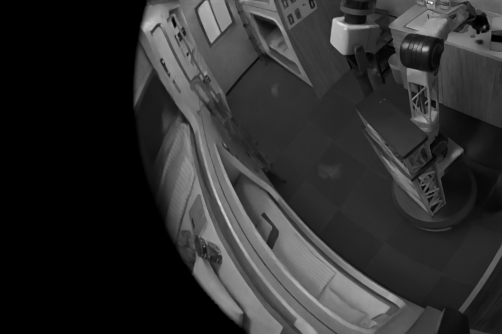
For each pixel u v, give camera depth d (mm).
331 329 265
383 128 784
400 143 746
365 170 1909
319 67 2304
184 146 460
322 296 811
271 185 1486
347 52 697
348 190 1772
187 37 1271
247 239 412
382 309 876
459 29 1720
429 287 1232
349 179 1843
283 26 1674
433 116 973
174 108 588
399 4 2274
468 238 1521
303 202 1638
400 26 1819
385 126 790
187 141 487
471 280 1272
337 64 2551
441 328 614
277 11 1542
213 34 1960
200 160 488
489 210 1671
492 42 1538
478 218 1631
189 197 316
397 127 787
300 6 1755
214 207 372
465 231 1562
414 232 1557
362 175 1876
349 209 1654
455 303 1127
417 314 811
